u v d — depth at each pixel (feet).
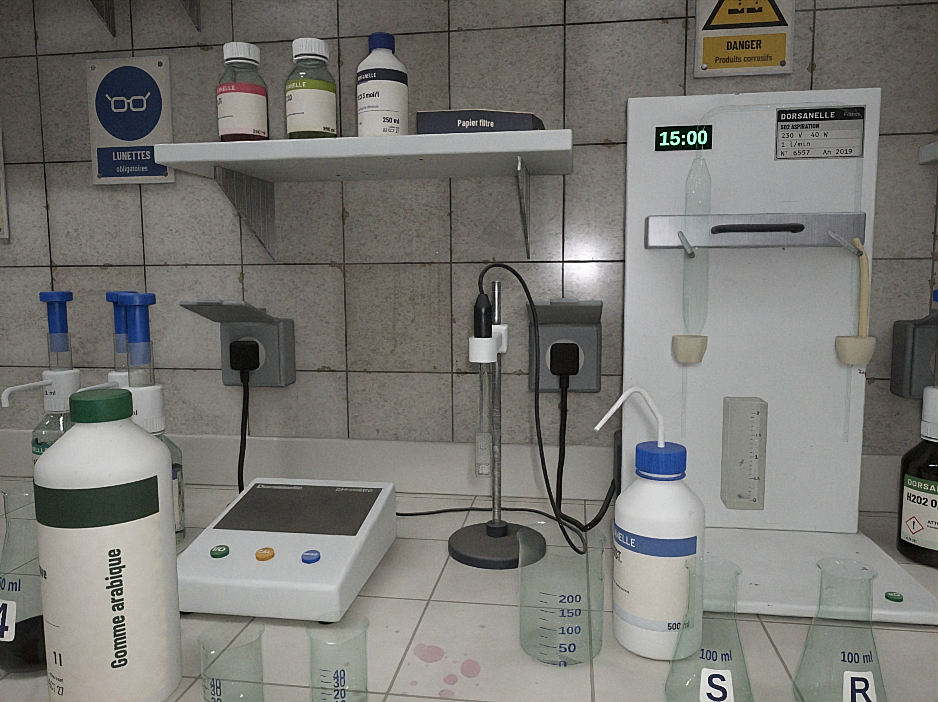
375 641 1.927
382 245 3.184
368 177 3.062
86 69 3.280
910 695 1.664
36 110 3.366
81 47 3.298
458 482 3.187
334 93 2.795
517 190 3.069
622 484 2.661
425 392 3.227
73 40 3.300
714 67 2.874
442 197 3.121
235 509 2.421
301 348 3.293
